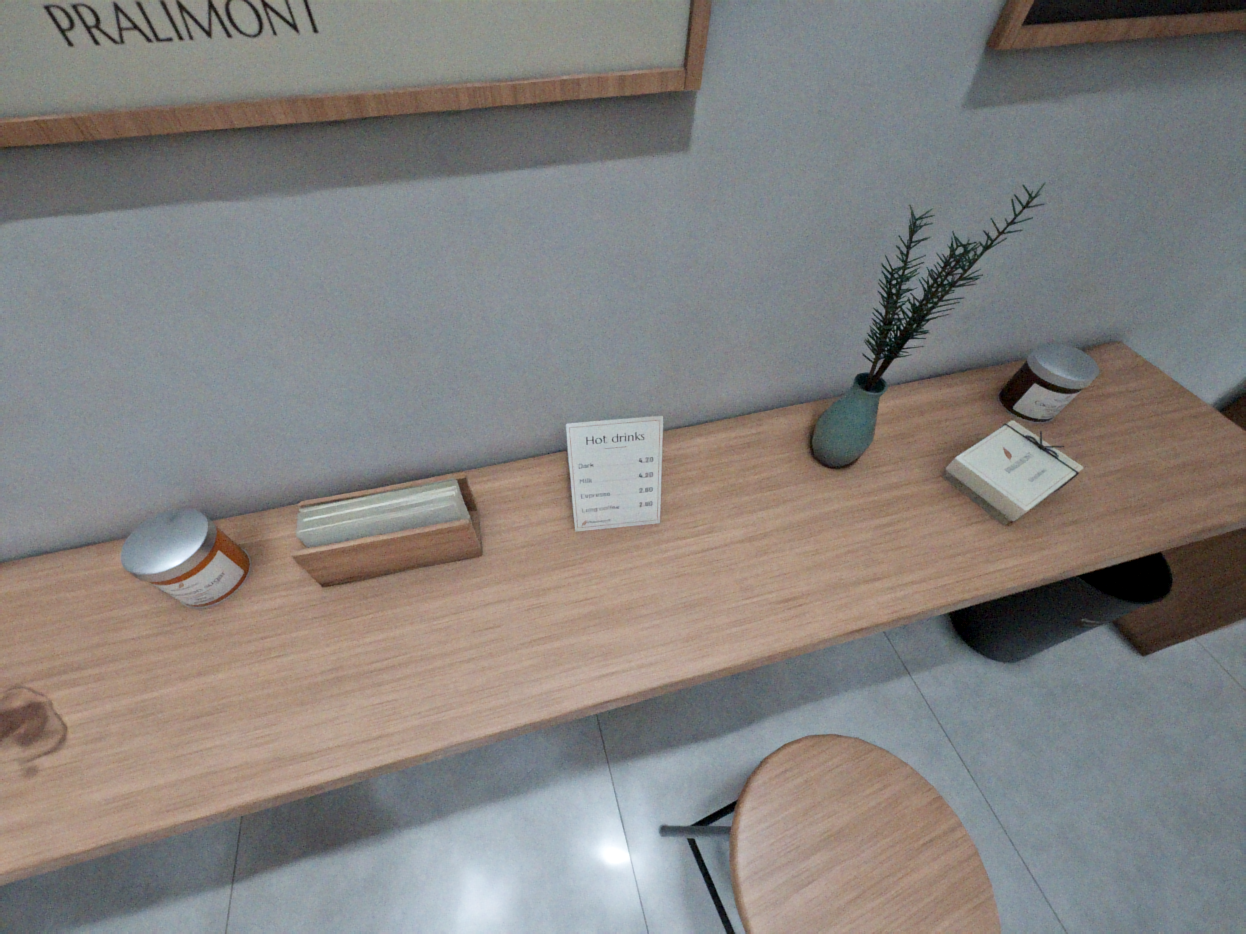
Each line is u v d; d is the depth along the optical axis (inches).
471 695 19.89
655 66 14.82
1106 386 30.88
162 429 20.22
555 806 49.96
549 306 20.48
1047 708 55.77
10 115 12.18
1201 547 52.04
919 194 20.95
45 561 23.25
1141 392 30.58
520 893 45.95
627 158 16.88
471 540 22.28
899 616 22.03
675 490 25.93
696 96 15.99
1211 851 48.20
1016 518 24.00
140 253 15.36
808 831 26.67
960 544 24.15
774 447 27.73
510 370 22.48
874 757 28.77
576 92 14.61
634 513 24.25
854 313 25.35
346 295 17.98
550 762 52.25
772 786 27.88
